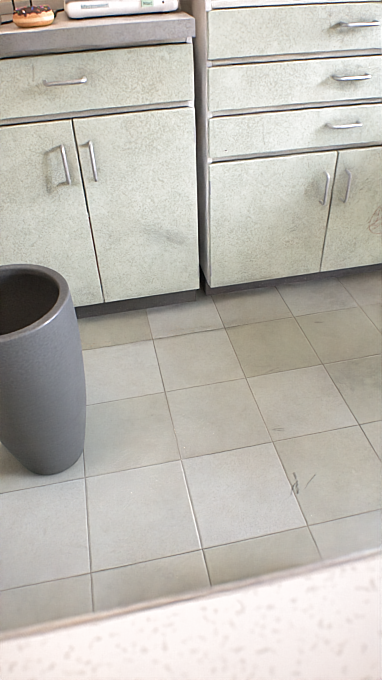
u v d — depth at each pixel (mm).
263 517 1141
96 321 1731
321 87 1351
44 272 1060
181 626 145
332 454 1268
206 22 1210
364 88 1377
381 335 1620
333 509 1149
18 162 1295
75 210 1414
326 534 1103
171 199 1453
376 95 1396
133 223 1477
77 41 1128
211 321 1708
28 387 973
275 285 1859
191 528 1127
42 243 1458
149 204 1449
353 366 1514
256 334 1646
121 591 1023
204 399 1431
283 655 138
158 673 135
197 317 1728
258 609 147
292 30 1243
